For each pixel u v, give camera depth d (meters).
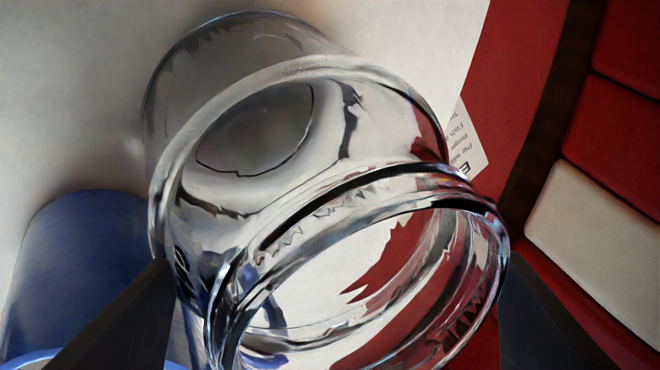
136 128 0.187
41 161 0.184
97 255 0.150
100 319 0.078
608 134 0.489
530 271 0.078
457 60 0.206
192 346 0.137
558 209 0.567
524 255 0.618
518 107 0.583
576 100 0.612
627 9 0.455
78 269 0.142
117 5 0.164
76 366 0.063
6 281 0.205
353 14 0.185
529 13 0.520
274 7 0.178
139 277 0.097
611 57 0.484
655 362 0.385
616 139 0.475
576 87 0.613
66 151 0.184
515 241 0.713
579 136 0.541
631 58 0.452
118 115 0.183
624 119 0.463
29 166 0.183
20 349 0.112
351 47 0.192
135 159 0.193
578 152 0.541
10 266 0.202
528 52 0.547
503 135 0.598
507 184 0.730
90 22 0.165
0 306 0.211
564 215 0.554
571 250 0.531
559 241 0.556
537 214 0.605
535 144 0.702
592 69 0.577
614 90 0.482
